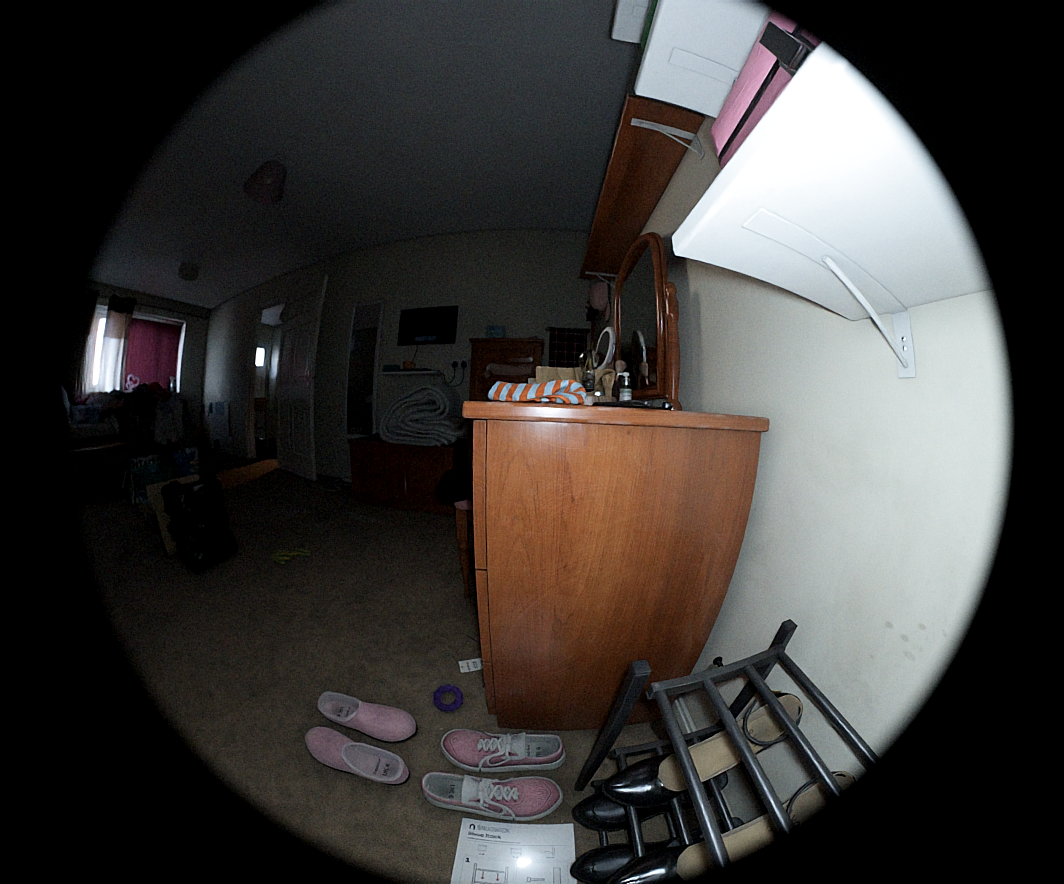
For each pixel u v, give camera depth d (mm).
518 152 1168
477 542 356
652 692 176
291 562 853
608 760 291
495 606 361
